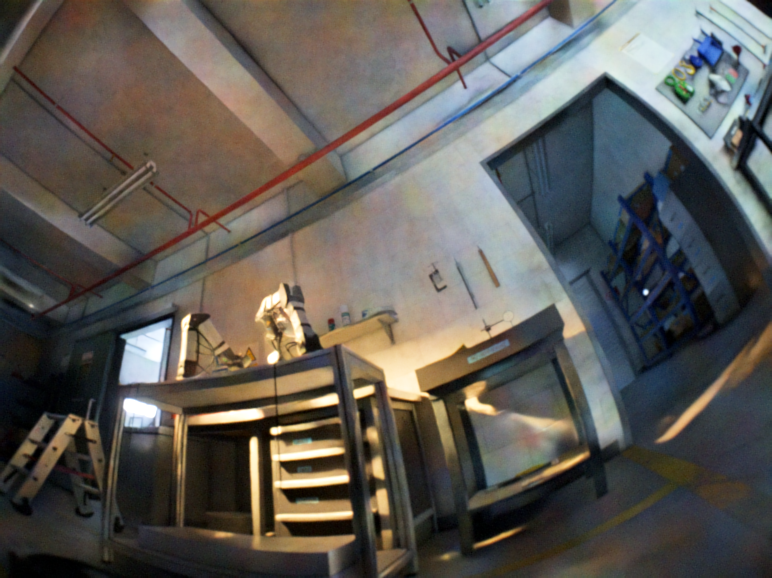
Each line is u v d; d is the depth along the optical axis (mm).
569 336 1101
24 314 4855
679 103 1153
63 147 3076
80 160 3175
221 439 1674
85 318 4423
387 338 1796
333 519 756
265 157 3229
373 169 2791
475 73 2733
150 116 2922
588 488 338
